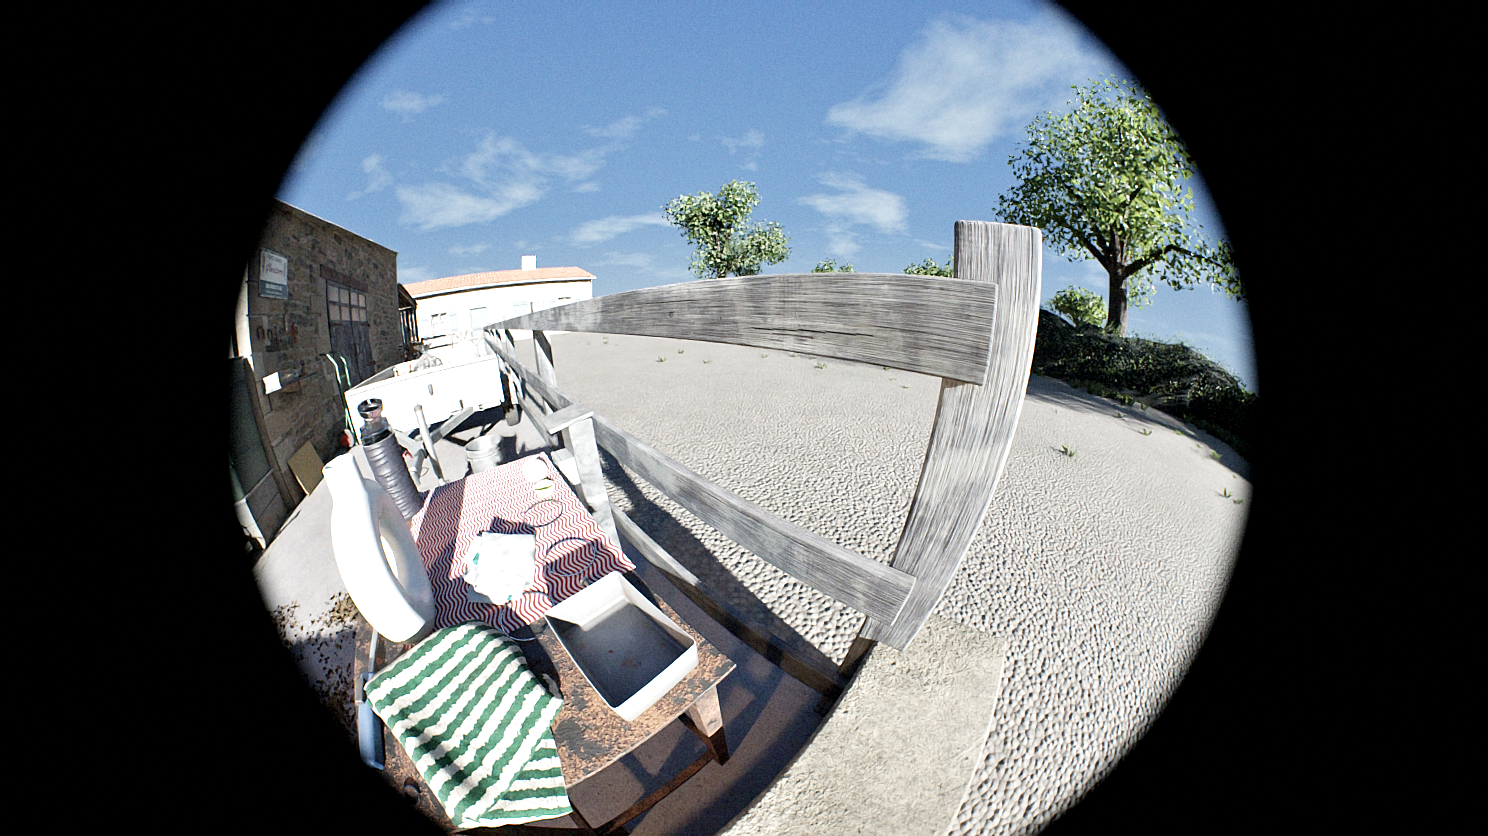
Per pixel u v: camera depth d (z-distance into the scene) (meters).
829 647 0.789
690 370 4.841
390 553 0.177
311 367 1.060
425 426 1.006
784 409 3.055
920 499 0.311
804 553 0.422
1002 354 0.221
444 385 1.414
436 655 0.120
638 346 8.006
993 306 0.199
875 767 0.192
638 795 0.321
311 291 0.923
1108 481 1.352
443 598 0.211
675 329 0.495
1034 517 1.227
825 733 0.254
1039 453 1.954
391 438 0.291
